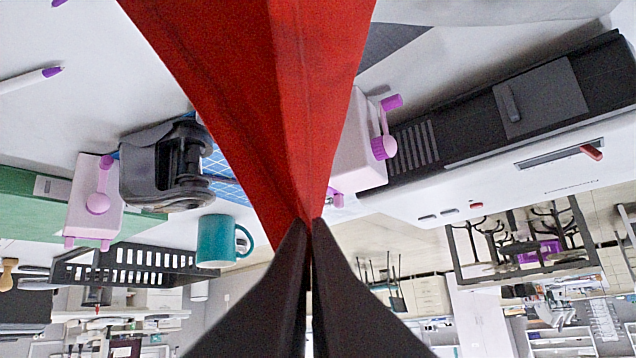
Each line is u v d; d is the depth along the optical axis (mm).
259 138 113
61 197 532
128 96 386
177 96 393
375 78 395
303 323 73
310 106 94
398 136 452
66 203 535
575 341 6512
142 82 368
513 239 5076
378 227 3969
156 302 4623
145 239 884
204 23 129
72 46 318
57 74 347
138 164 426
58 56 327
